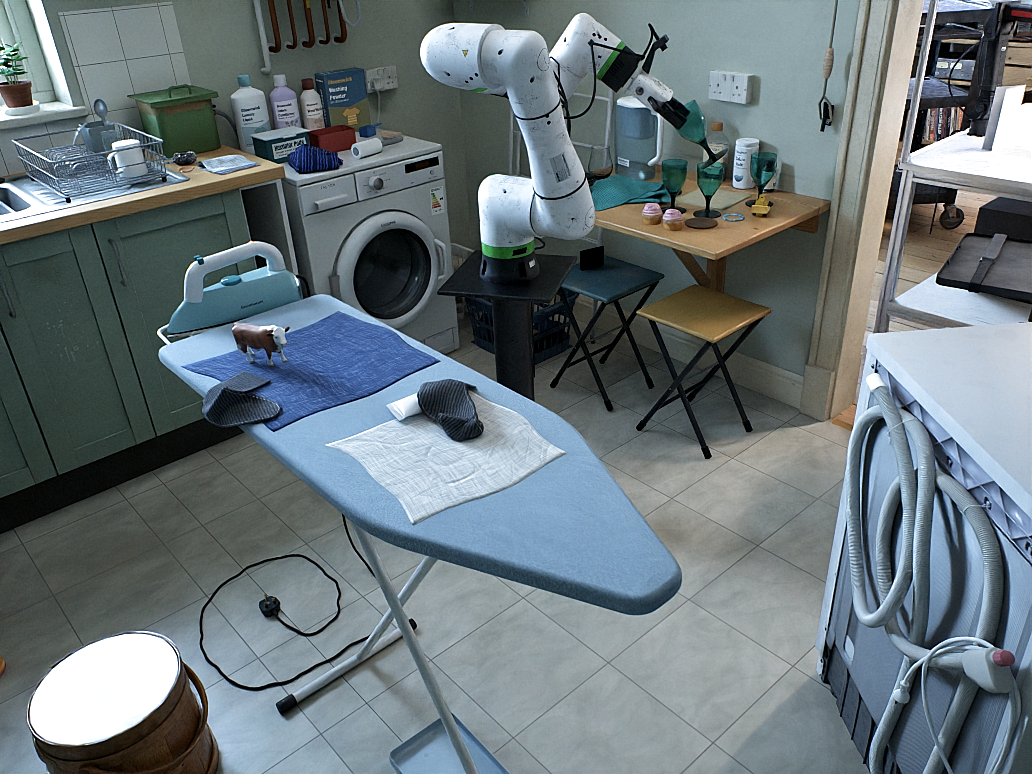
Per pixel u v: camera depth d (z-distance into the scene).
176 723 1.687
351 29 3.356
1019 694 1.184
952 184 2.862
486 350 3.506
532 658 2.059
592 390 3.177
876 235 2.670
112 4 2.783
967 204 4.787
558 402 3.113
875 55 2.358
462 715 1.924
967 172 2.810
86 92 2.812
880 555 1.539
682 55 2.847
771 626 2.112
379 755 1.845
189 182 2.573
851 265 2.650
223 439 2.991
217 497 2.702
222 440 2.989
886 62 2.358
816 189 2.652
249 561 2.424
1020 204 3.111
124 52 2.846
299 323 1.712
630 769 1.785
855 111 2.455
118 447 2.679
